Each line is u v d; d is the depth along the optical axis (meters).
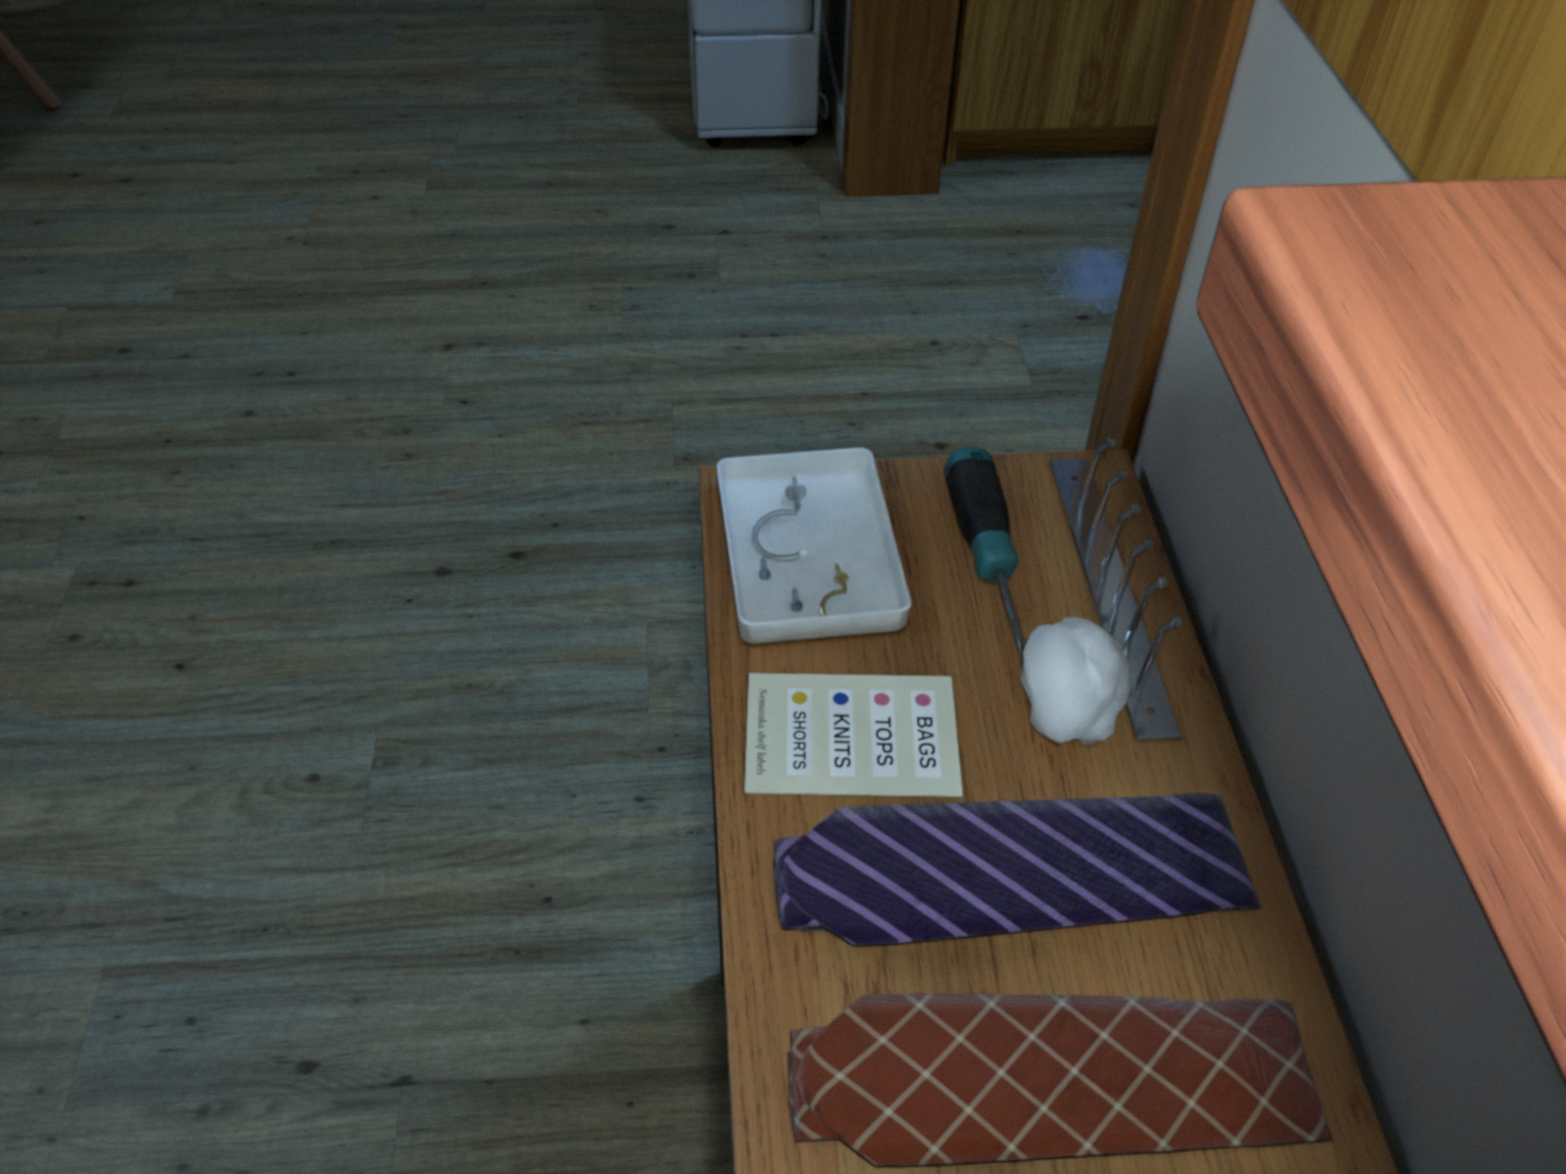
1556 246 0.180
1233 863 0.710
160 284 2.314
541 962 1.471
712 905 1.520
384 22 2.993
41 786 1.618
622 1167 1.324
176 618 1.801
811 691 0.805
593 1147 1.337
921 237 2.438
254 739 1.668
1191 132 0.811
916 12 2.283
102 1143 1.335
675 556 1.889
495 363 2.178
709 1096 1.373
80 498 1.955
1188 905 0.692
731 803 0.752
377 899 1.521
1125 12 2.391
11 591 1.831
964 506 0.881
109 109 2.719
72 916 1.502
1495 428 0.155
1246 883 0.702
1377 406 0.157
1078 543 0.890
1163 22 2.409
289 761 1.647
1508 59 0.490
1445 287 0.174
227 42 2.920
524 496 1.968
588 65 2.867
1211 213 0.818
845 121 2.470
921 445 2.054
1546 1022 0.126
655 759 1.655
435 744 1.666
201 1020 1.422
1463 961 0.581
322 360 2.178
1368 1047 0.670
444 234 2.427
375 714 1.697
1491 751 0.132
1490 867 0.133
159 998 1.438
